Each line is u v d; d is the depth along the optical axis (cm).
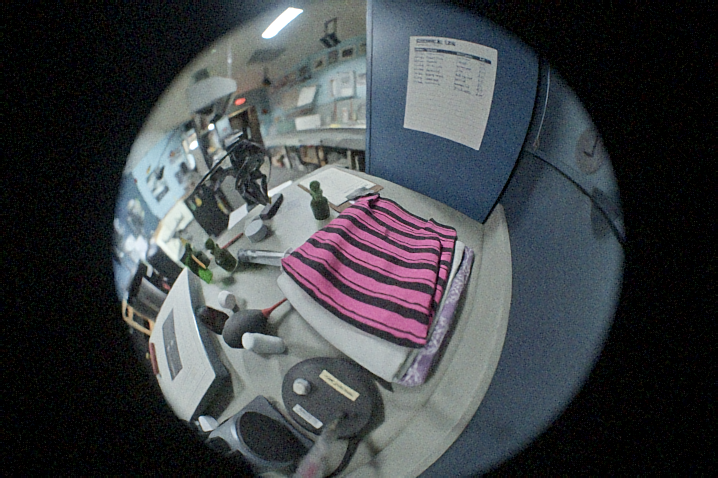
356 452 5.1
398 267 21.4
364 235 25.3
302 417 7.7
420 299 16.5
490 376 6.9
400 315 15.5
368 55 16.1
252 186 25.9
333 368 12.8
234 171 22.4
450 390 9.4
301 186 40.9
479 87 11.8
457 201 37.0
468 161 27.4
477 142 22.5
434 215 33.0
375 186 39.8
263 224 28.1
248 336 10.0
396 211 31.2
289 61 89.9
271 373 12.4
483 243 27.4
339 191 37.4
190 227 168.5
